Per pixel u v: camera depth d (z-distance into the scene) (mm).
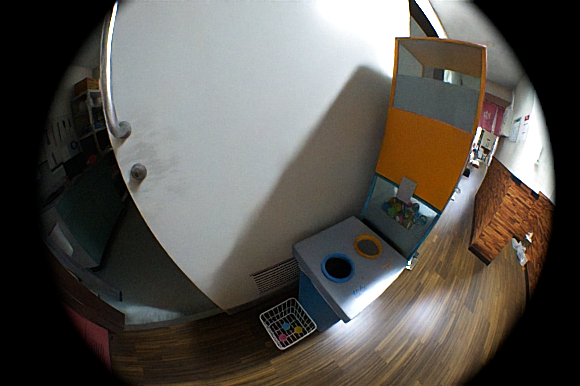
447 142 319
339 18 269
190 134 279
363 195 784
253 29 219
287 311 830
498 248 684
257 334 684
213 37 194
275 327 734
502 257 762
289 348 621
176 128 256
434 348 429
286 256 694
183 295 811
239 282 622
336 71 367
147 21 95
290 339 671
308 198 568
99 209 878
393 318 717
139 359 282
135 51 121
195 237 402
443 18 419
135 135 208
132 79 150
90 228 670
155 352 389
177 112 241
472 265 872
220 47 214
